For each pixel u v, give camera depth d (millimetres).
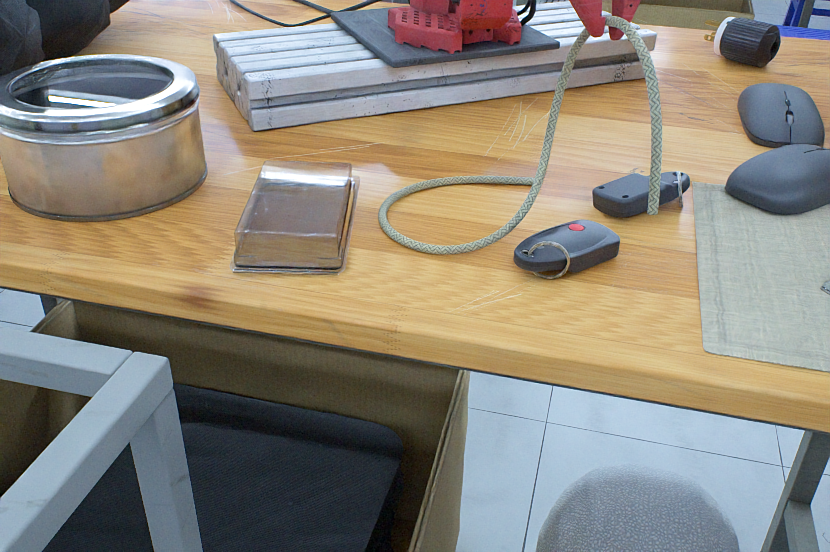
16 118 456
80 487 353
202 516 935
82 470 352
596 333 403
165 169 494
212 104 657
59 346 417
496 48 644
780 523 1119
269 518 934
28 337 423
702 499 963
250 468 999
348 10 789
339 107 626
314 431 1057
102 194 479
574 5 408
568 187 542
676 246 478
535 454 1398
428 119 640
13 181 490
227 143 591
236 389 1187
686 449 1417
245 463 1005
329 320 411
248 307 420
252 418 1074
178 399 1104
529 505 1302
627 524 913
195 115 513
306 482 983
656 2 3008
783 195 505
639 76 729
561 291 434
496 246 474
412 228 490
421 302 423
